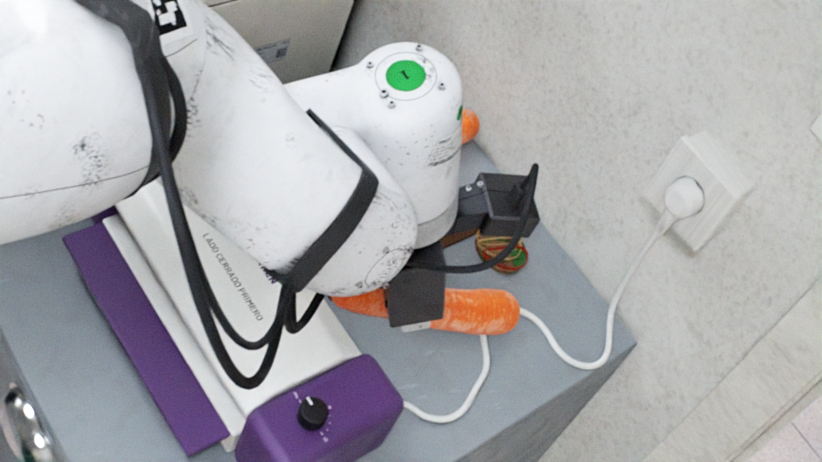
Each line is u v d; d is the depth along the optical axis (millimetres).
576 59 1125
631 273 1088
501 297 909
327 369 908
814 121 912
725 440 1105
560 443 1344
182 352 919
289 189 524
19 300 937
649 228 1117
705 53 992
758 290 1027
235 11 1175
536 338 1116
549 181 1216
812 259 965
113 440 887
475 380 1056
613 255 1171
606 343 1137
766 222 995
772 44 930
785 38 917
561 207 1213
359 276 596
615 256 1169
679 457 1167
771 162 970
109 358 934
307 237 542
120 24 361
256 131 512
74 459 864
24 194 361
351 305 825
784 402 1027
